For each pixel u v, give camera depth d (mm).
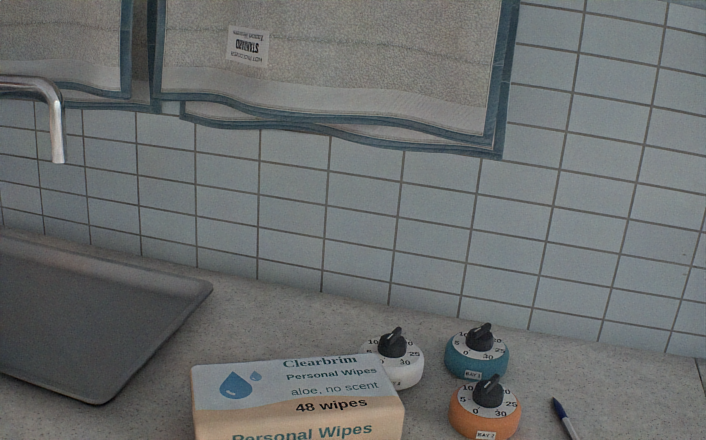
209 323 896
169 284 957
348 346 872
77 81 839
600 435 729
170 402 735
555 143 835
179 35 766
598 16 764
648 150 806
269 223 979
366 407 664
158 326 874
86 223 1068
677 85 768
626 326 898
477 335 817
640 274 866
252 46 741
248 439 634
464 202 894
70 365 772
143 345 830
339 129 805
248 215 983
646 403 786
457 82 705
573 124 820
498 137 768
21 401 700
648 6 743
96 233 1069
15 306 879
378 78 746
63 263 996
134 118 973
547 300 914
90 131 1002
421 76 726
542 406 777
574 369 852
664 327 884
